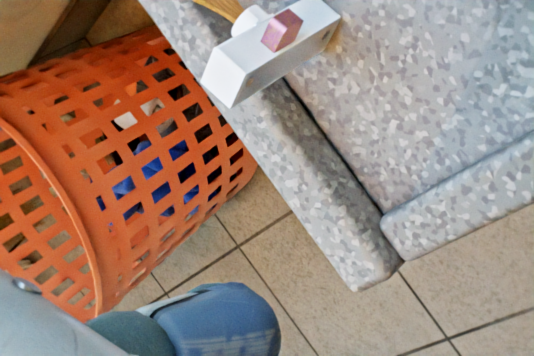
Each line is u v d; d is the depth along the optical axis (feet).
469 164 1.055
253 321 0.337
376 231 1.151
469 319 4.346
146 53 4.331
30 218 4.825
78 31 5.050
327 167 1.148
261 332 0.337
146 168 4.413
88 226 3.678
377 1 1.030
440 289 4.375
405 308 4.595
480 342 4.372
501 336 4.267
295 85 1.173
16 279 0.191
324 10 1.066
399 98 1.075
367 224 1.147
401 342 4.736
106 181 3.779
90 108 3.899
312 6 1.063
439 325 4.496
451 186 1.040
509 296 4.120
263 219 4.987
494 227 3.988
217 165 4.360
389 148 1.121
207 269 5.564
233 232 5.218
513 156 0.966
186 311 0.325
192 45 1.156
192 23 1.138
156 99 4.409
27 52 4.887
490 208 1.016
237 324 0.332
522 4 0.920
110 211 3.775
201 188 4.284
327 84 1.137
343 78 1.115
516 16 0.930
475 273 4.184
